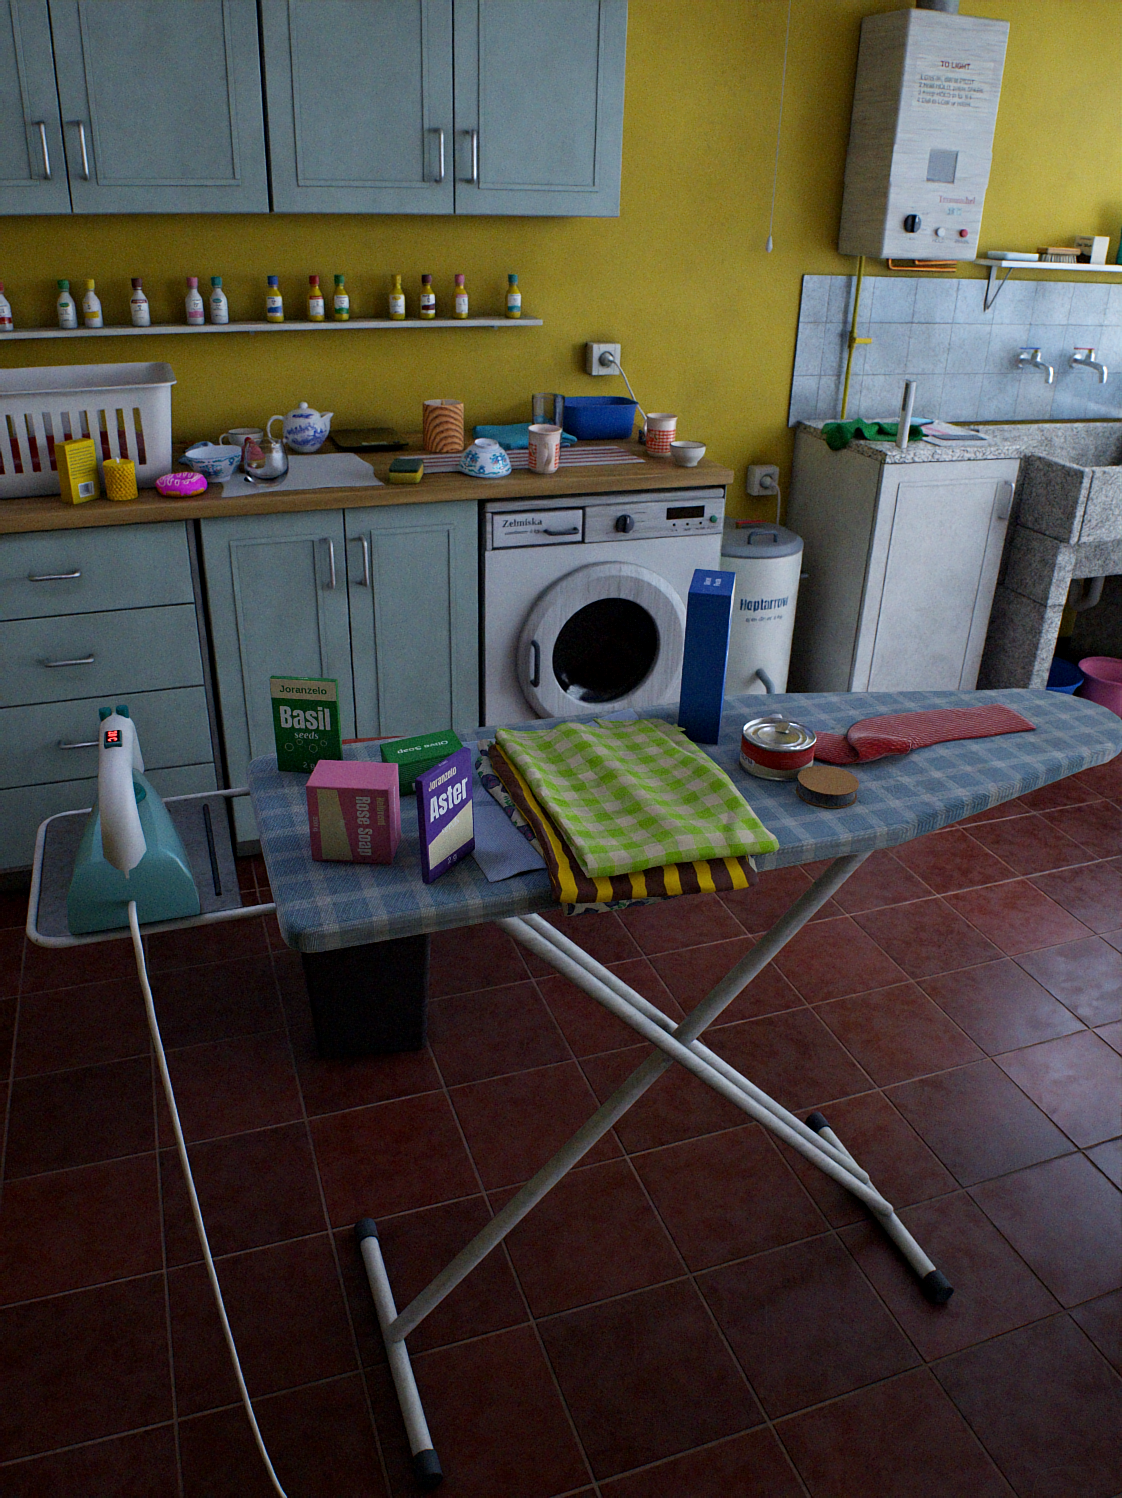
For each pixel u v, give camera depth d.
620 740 1.307
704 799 1.170
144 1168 1.854
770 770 1.276
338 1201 1.808
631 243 2.939
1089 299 3.478
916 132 2.834
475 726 2.722
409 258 2.771
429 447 2.737
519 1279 1.685
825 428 3.199
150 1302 1.624
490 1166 1.885
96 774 2.453
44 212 2.197
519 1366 1.554
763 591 3.060
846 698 1.498
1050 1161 1.914
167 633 2.373
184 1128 1.939
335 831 1.090
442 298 2.840
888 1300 1.660
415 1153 1.906
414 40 2.286
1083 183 3.303
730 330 3.136
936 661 3.307
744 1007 2.275
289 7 2.182
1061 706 1.494
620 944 2.458
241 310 2.693
